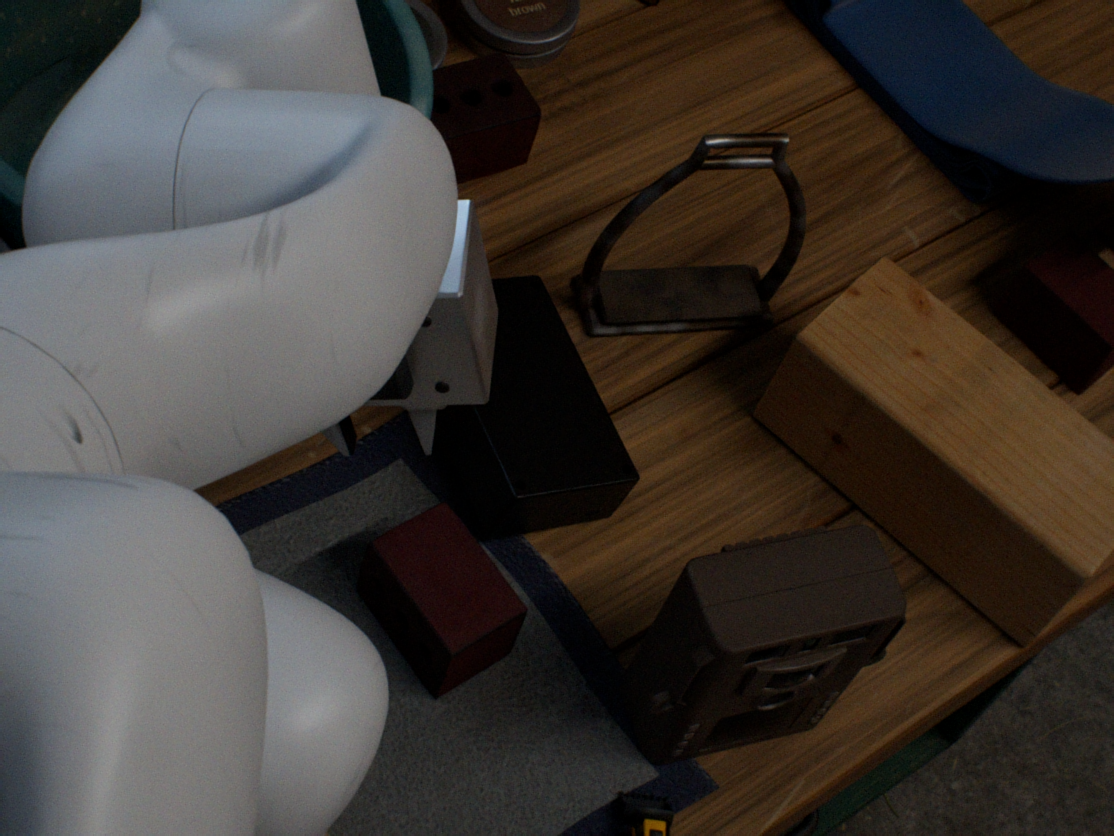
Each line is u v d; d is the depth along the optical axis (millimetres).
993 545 1070
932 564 1116
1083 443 1081
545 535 1082
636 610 1069
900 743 1081
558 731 1019
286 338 551
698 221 1229
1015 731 2131
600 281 1169
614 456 1069
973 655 1099
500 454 1036
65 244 528
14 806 381
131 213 626
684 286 1180
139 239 534
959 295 1242
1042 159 1251
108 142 630
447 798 986
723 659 917
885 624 944
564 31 1254
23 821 377
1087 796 2106
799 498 1132
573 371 1094
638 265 1199
